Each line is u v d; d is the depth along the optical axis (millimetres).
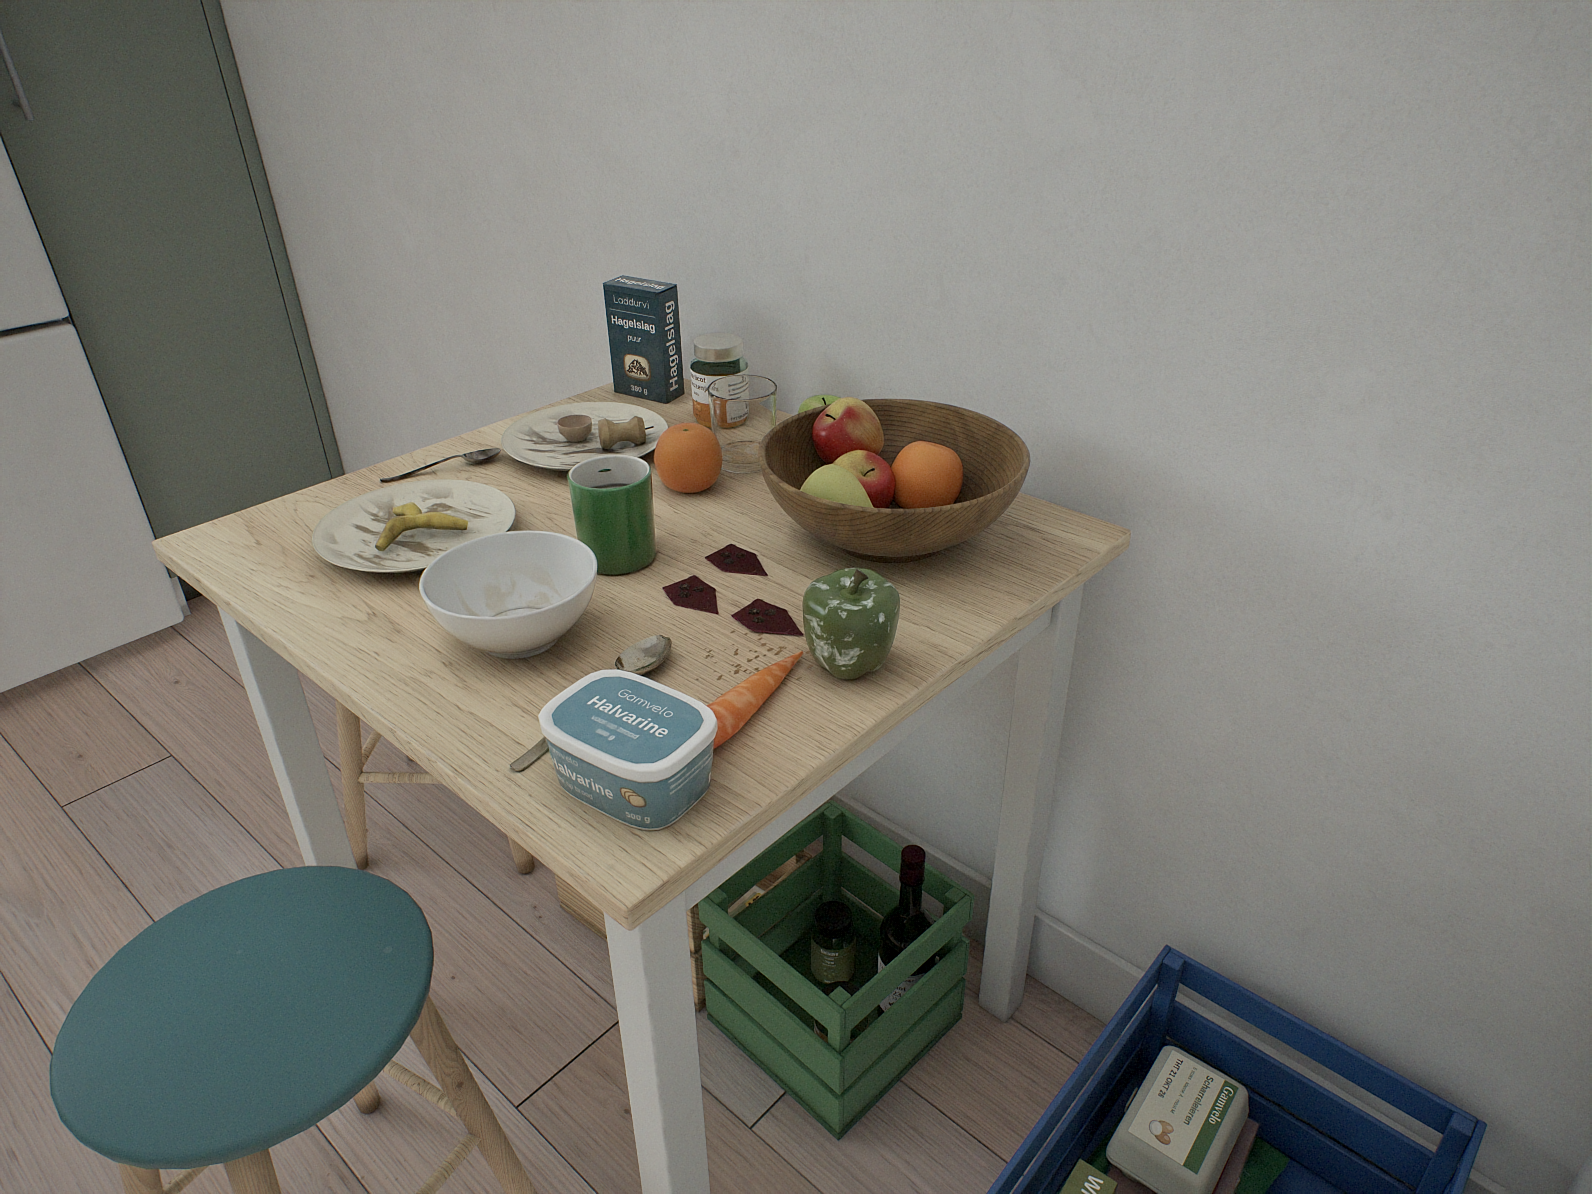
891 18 1129
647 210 1492
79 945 1647
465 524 1129
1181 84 965
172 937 1077
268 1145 912
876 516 978
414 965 1043
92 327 2075
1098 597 1241
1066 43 1018
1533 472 903
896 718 895
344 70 1861
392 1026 987
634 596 1037
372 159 1916
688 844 758
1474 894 1084
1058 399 1173
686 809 781
